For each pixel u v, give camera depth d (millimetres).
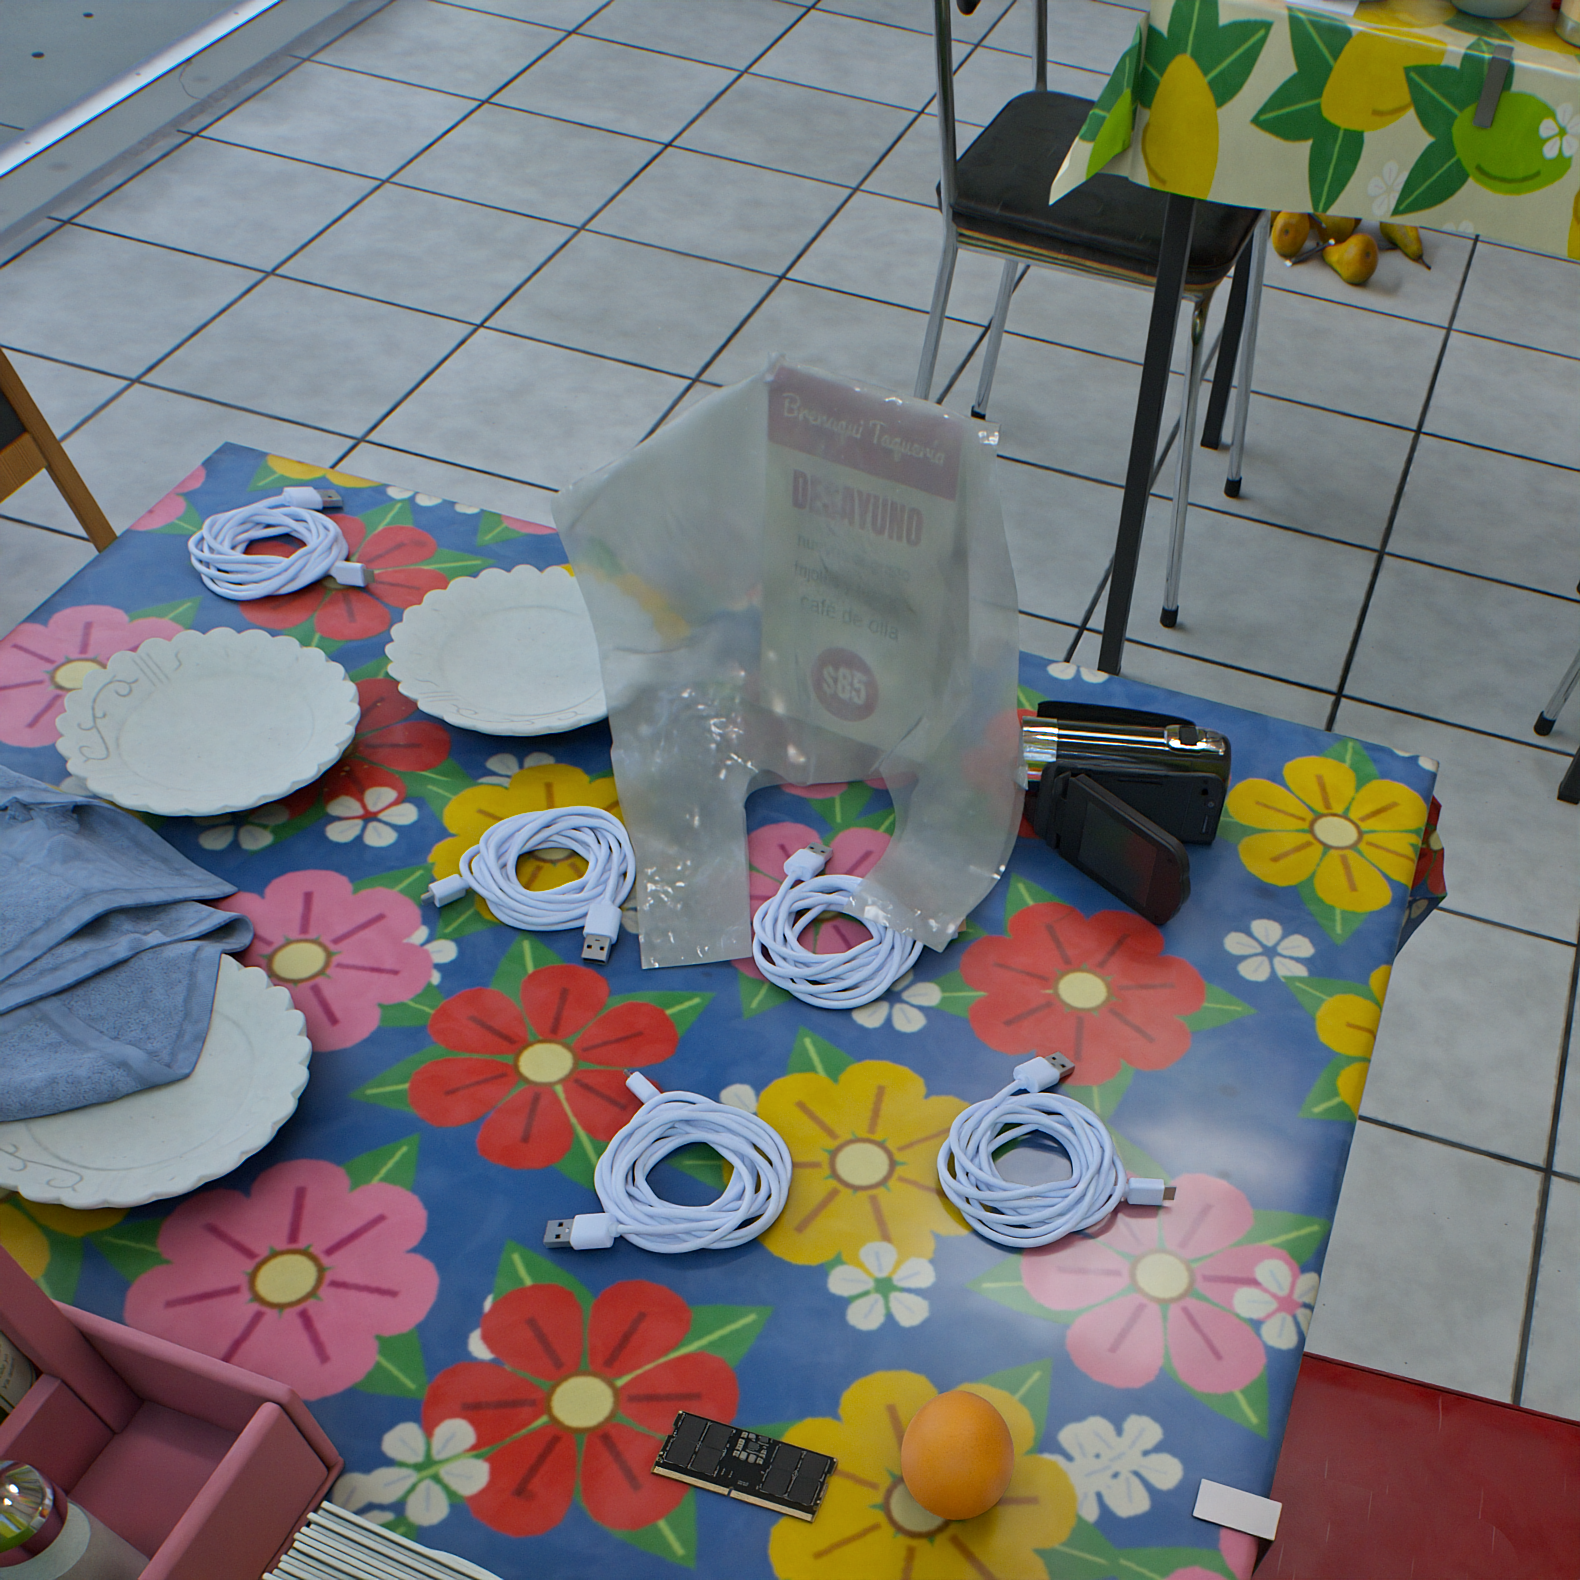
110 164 2609
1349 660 2135
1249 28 1405
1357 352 2603
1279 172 1484
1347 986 732
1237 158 1484
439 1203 624
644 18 3106
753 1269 620
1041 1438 589
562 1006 686
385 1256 609
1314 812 798
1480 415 2523
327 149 2699
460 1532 550
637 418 2319
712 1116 643
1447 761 2032
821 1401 590
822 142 2869
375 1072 658
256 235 2520
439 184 2663
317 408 2265
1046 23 1917
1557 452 2479
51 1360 504
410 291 2464
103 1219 608
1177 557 2056
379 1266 606
